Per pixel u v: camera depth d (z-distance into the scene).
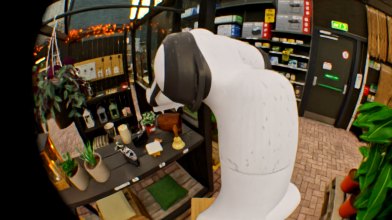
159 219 0.609
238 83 0.125
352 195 0.461
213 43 0.155
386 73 1.221
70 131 1.025
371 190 0.214
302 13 2.054
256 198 0.112
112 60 1.405
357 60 1.805
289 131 0.112
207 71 0.134
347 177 0.716
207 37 0.159
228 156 0.125
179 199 0.885
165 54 0.127
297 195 0.184
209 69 0.135
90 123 1.038
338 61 2.184
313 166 1.460
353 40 1.769
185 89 0.133
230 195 0.129
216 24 3.527
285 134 0.110
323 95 2.599
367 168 0.402
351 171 0.749
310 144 1.976
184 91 0.135
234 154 0.119
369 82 1.699
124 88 1.489
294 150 0.120
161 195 0.808
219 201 0.151
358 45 1.693
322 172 1.301
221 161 0.142
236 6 2.997
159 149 0.573
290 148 0.114
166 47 0.129
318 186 1.084
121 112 1.661
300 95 2.848
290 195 0.182
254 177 0.110
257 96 0.112
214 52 0.147
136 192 0.864
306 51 2.576
